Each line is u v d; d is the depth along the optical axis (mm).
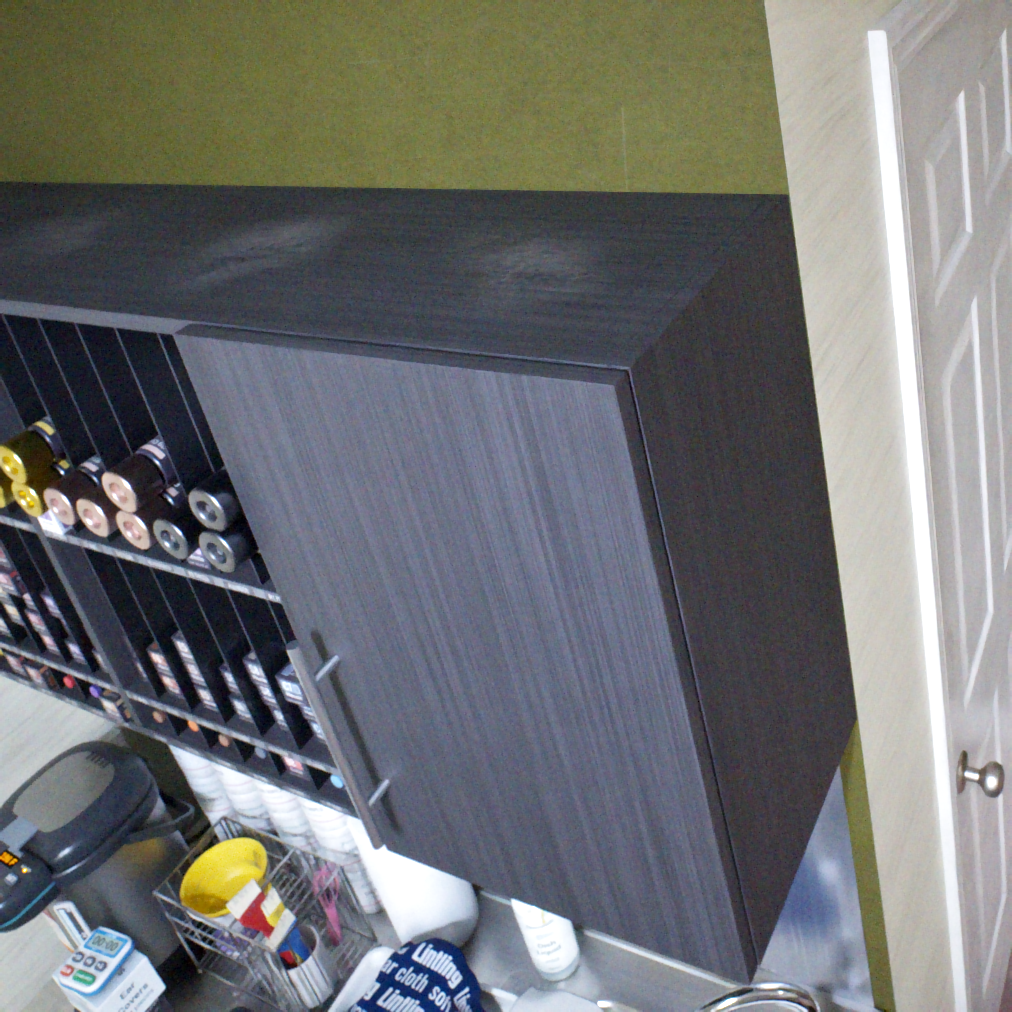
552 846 911
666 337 702
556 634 775
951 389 1496
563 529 721
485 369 688
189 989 1542
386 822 1027
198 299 877
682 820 811
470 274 837
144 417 987
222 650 1073
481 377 690
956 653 1592
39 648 1293
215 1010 1507
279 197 1111
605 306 746
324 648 928
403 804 995
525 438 698
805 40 914
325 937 1598
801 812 977
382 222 985
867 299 1102
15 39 1245
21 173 1357
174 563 1029
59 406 1025
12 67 1270
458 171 1035
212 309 852
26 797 1488
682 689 743
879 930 1277
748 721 852
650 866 860
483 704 858
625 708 779
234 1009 1489
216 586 1065
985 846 1913
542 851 923
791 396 915
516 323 742
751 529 844
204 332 813
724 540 798
